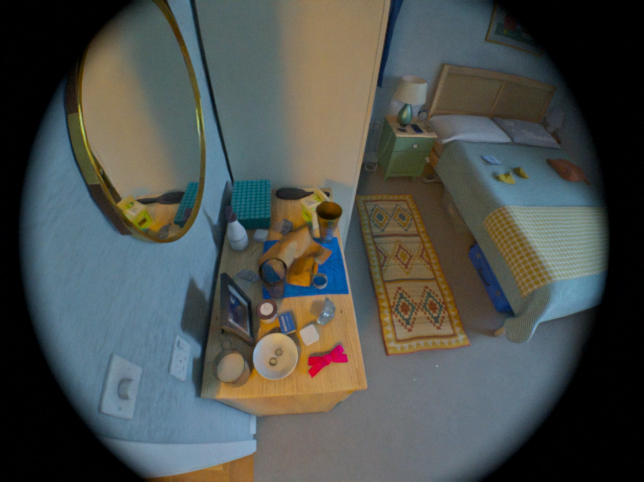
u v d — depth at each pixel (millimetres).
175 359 525
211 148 872
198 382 655
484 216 1730
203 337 723
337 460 1225
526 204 1668
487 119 2310
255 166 1080
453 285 1916
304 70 807
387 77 2198
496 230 1588
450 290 1873
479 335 1666
